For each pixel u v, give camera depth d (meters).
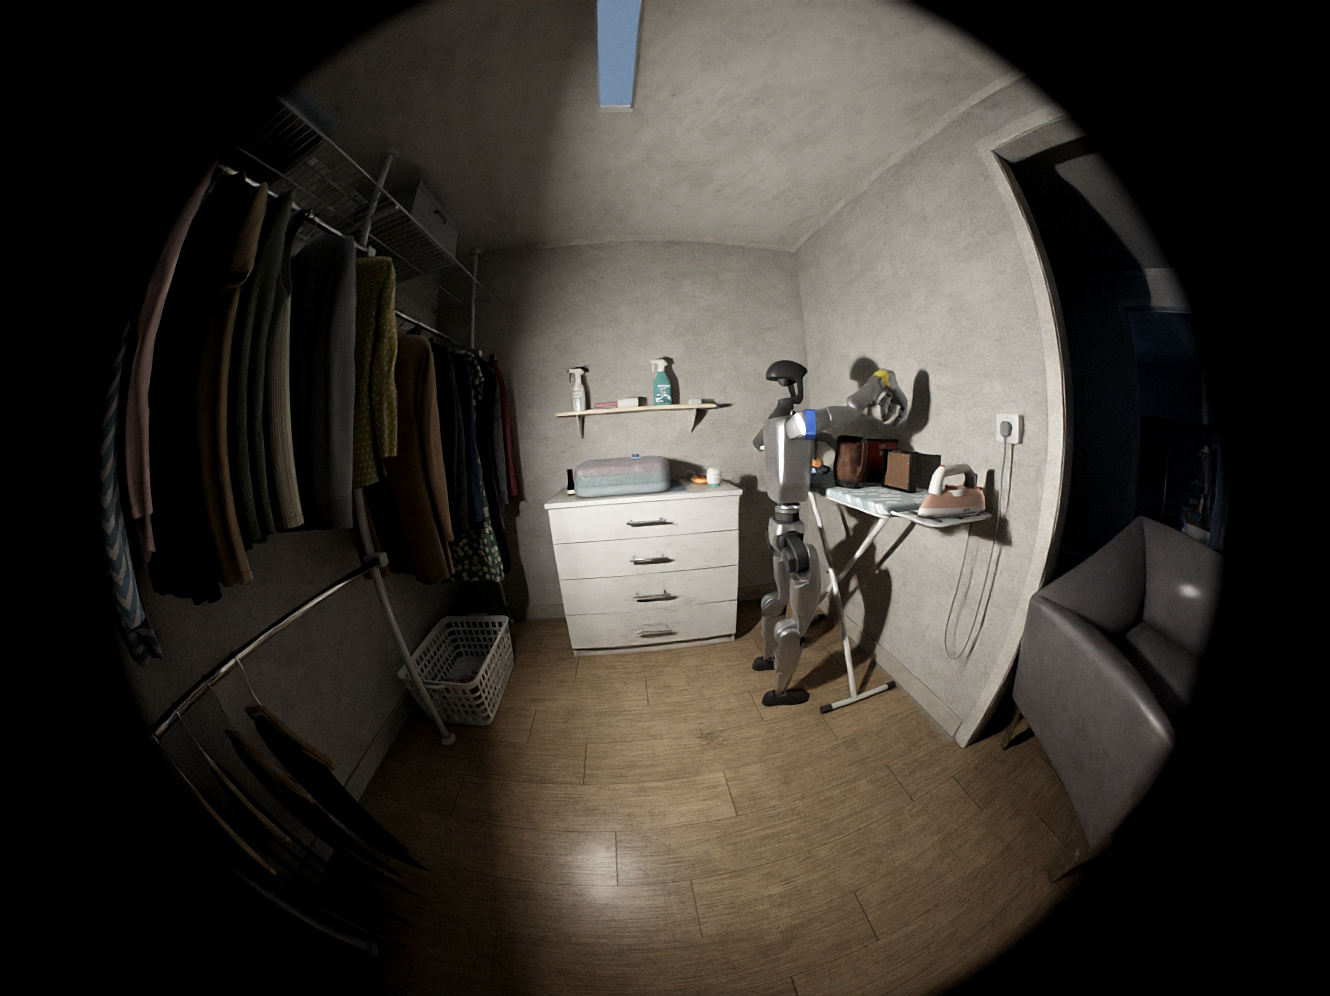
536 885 0.463
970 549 0.824
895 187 0.712
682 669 1.470
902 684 1.103
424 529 0.840
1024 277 0.405
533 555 1.883
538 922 0.344
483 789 0.771
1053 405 0.447
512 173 0.842
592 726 1.128
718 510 1.466
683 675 1.427
